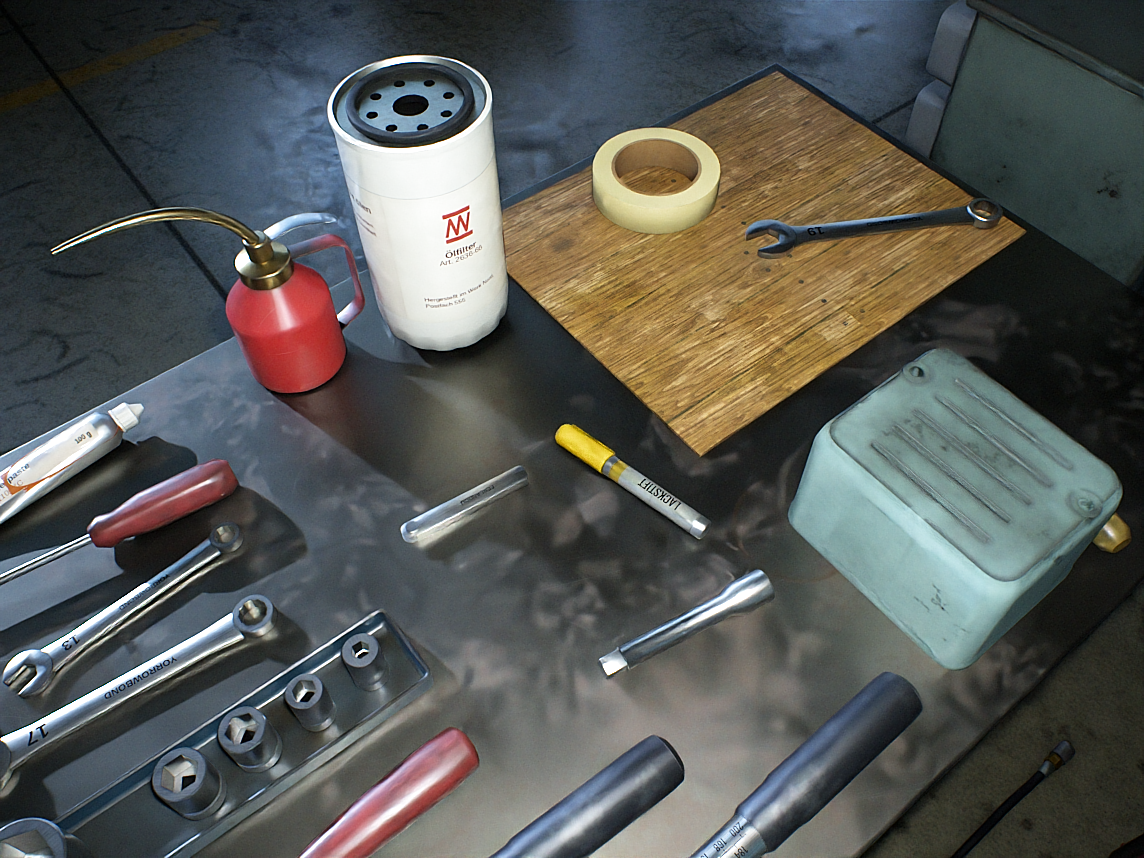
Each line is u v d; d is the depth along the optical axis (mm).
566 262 852
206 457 734
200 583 670
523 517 700
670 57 2575
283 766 592
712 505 705
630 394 767
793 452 733
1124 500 705
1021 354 789
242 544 689
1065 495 585
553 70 2543
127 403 766
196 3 2758
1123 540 658
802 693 620
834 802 580
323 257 2128
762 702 617
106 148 2366
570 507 705
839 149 943
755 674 628
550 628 649
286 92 2496
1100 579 667
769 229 865
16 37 2666
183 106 2465
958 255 853
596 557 680
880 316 810
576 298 825
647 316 812
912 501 583
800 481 671
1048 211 916
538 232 875
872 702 582
